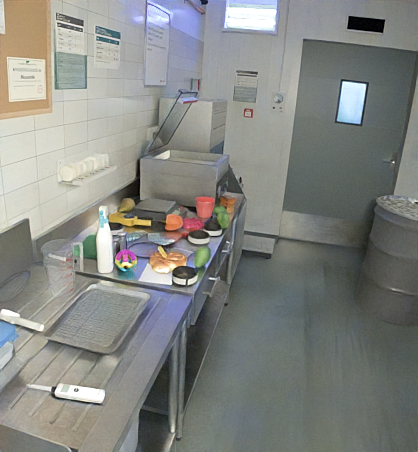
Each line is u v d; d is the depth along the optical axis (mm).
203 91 3679
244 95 3595
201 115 2515
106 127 1913
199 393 2013
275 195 3892
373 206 3859
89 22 1566
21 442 757
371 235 2840
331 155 3778
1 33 1076
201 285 1464
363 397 2030
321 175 3872
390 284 2666
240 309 2836
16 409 797
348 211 3938
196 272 1417
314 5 3179
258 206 3973
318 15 3203
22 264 1364
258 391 2054
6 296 1217
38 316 1141
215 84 3630
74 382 900
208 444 1700
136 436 1399
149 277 1429
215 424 1818
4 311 1114
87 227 1837
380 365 2295
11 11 1097
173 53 2721
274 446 1707
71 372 932
